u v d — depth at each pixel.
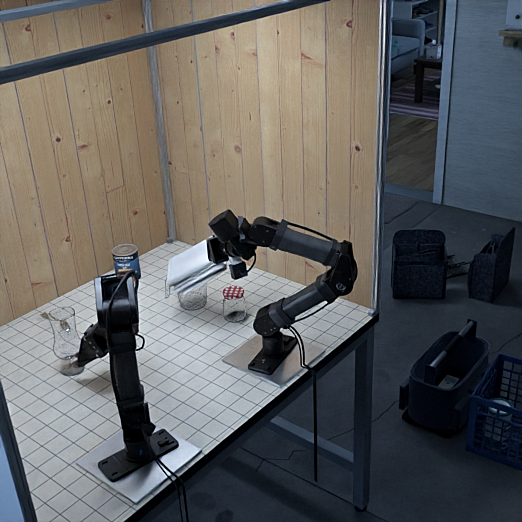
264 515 2.693
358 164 2.143
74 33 2.250
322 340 2.189
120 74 2.430
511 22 4.319
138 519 1.641
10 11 1.495
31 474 1.741
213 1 2.250
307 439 2.721
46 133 2.268
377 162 2.075
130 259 2.506
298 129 2.234
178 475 1.719
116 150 2.504
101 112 2.411
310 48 2.090
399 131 6.546
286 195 2.374
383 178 2.101
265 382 2.020
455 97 4.731
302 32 2.086
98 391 2.014
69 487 1.699
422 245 3.945
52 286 2.447
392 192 5.318
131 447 1.719
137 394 1.689
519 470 2.841
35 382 2.062
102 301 1.660
